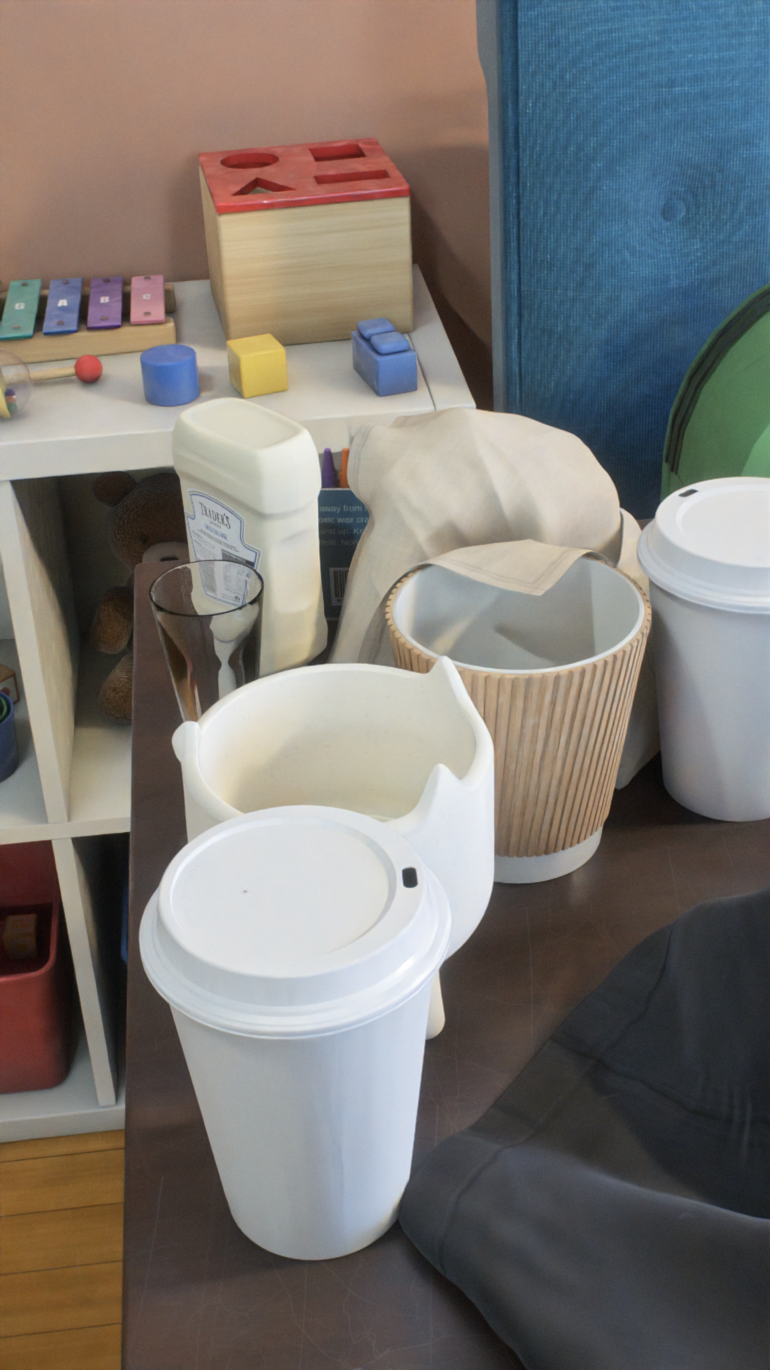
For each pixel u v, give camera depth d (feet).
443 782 1.819
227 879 1.647
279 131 4.746
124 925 5.108
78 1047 5.372
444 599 2.312
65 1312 4.650
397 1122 1.699
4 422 4.072
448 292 5.050
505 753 2.123
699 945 2.004
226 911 1.606
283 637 2.500
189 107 4.685
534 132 3.764
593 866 2.303
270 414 2.454
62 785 4.532
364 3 4.592
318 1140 1.646
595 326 3.946
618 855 2.321
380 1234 1.790
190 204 4.826
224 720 2.029
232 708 2.036
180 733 1.938
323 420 4.032
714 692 2.245
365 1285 1.743
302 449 2.378
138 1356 1.682
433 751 2.090
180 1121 1.943
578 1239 1.691
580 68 3.697
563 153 3.773
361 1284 1.744
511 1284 1.657
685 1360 1.584
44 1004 5.025
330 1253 1.766
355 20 4.613
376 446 2.526
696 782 2.358
